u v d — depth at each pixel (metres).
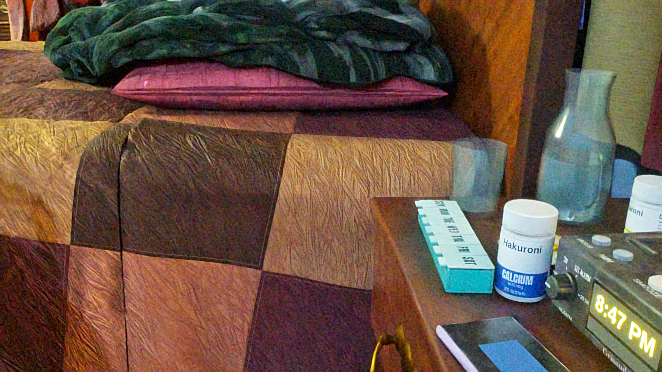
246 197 0.959
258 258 1.003
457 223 0.693
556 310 0.570
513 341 0.500
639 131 0.885
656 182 0.664
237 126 1.075
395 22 1.104
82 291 0.961
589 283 0.508
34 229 0.936
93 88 1.381
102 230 0.942
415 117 1.132
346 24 1.100
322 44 1.123
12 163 0.923
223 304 1.012
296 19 1.105
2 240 0.939
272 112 1.185
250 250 0.998
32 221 0.933
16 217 0.929
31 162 0.926
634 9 0.872
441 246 0.632
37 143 0.952
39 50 1.978
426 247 0.695
